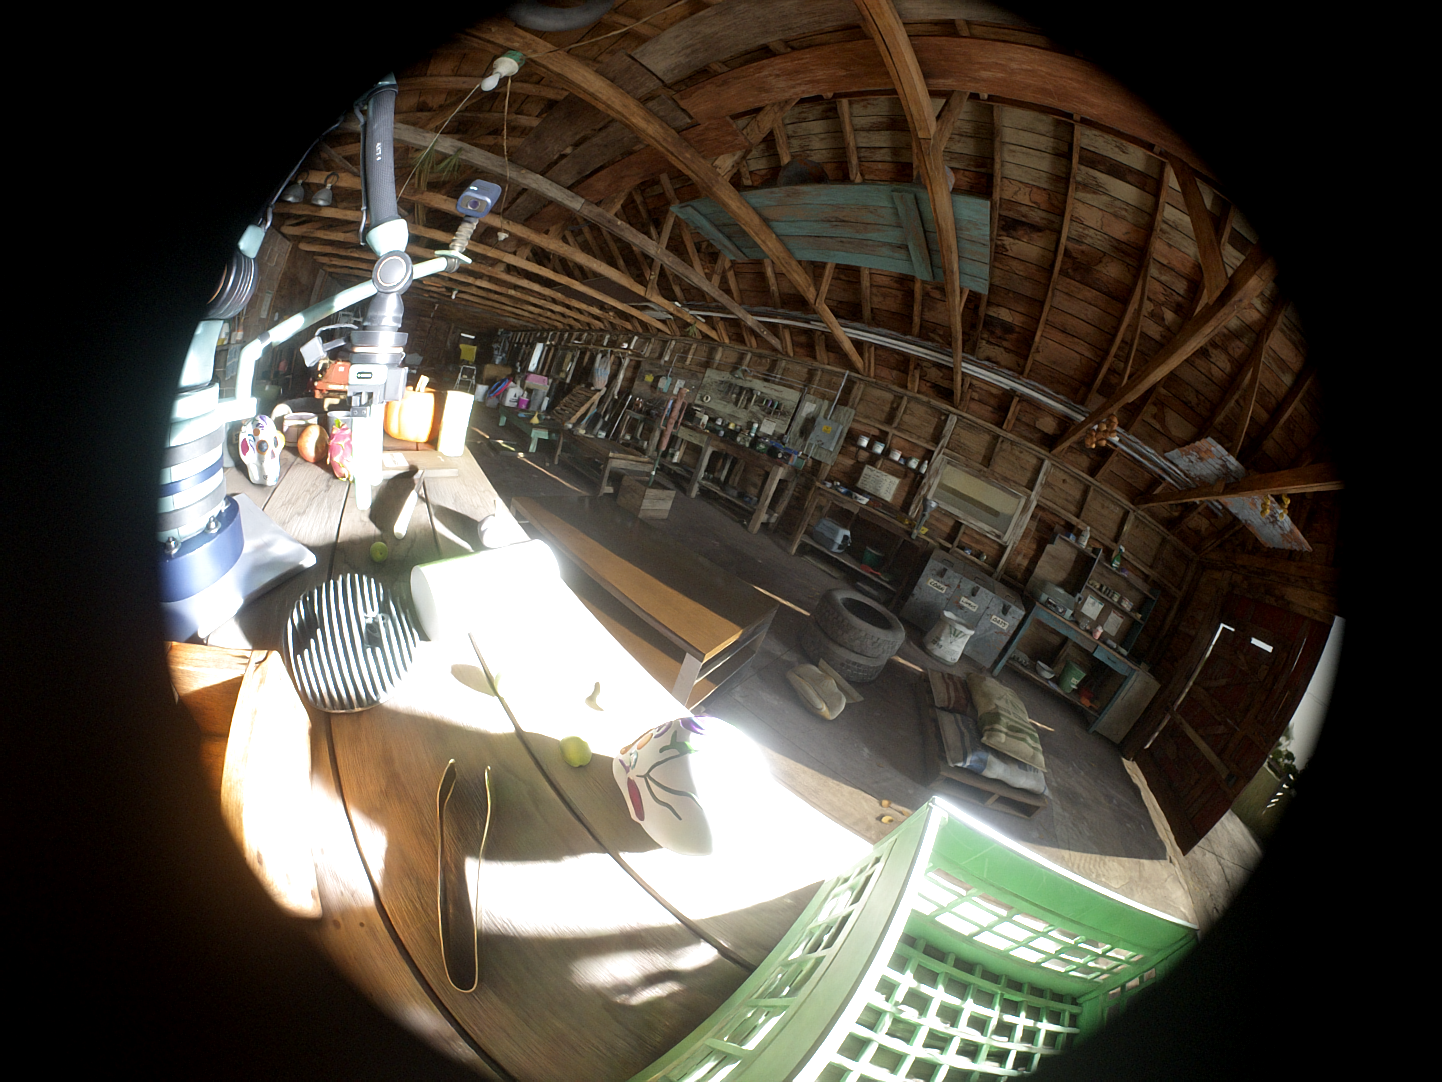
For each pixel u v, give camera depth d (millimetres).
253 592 92
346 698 123
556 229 2269
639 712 296
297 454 281
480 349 12458
